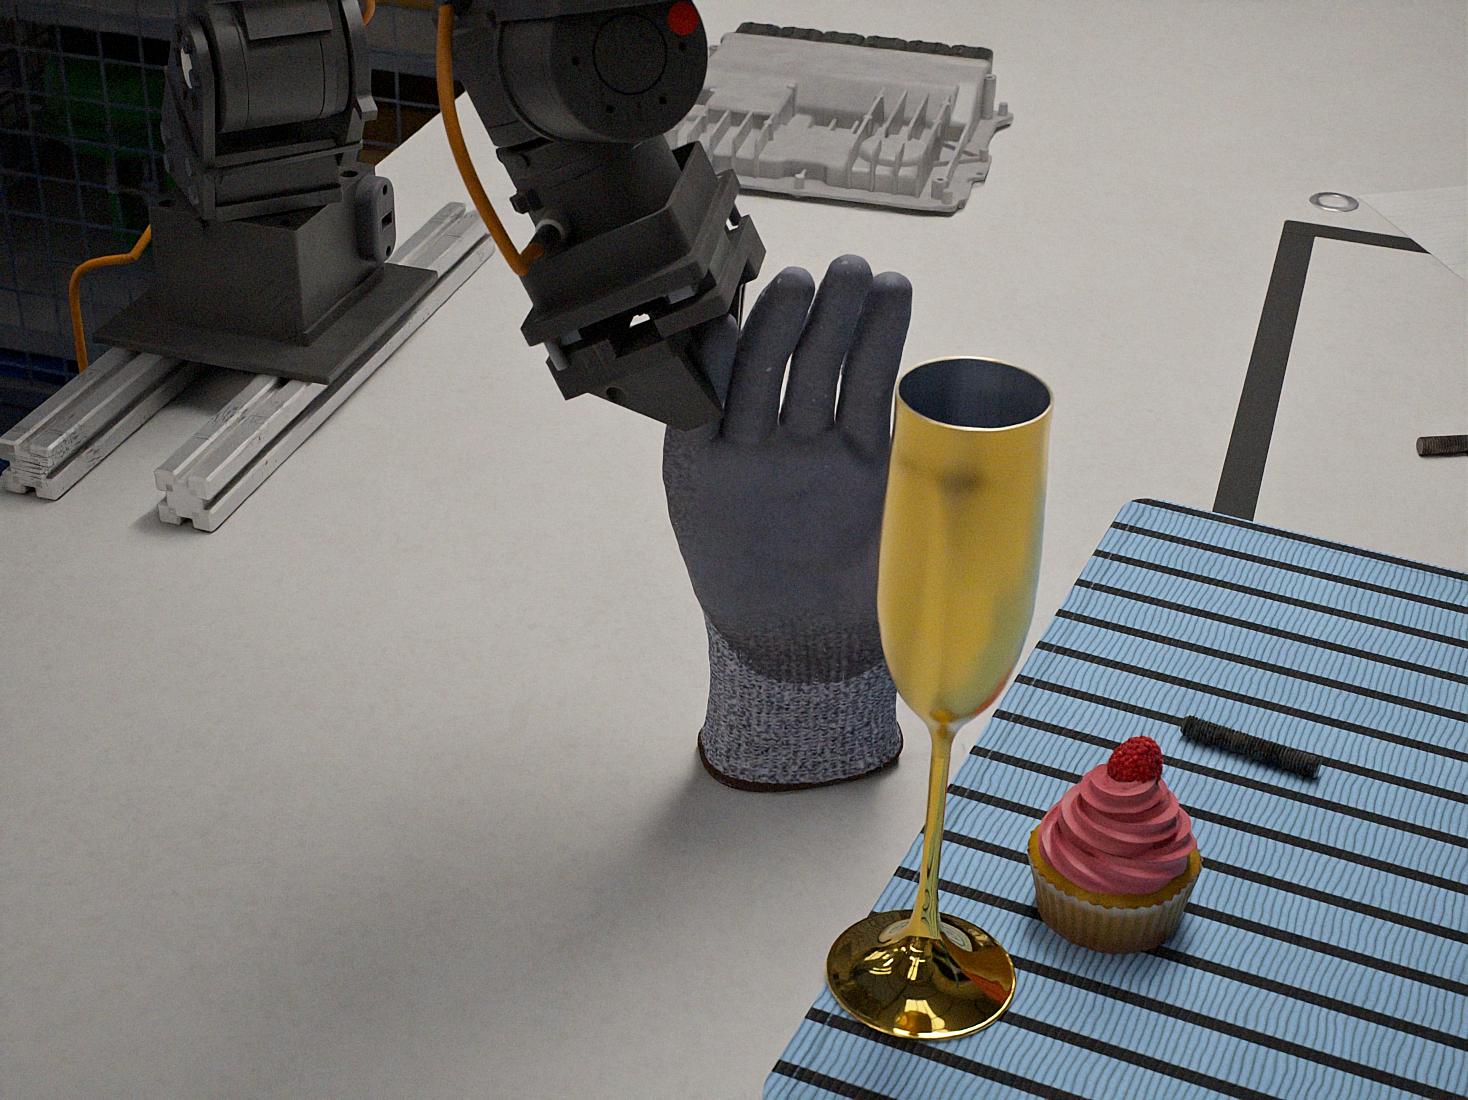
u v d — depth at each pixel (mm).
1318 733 990
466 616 1056
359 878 896
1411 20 1829
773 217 1457
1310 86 1691
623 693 1007
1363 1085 810
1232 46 1763
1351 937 877
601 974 853
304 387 1180
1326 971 860
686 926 877
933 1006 829
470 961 857
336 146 1173
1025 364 1291
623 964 858
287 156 1163
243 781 946
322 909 880
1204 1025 833
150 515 1125
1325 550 1120
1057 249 1427
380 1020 829
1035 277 1391
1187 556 1112
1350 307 1367
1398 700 1013
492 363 1274
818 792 951
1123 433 1225
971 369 746
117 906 878
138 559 1090
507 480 1163
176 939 863
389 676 1013
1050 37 1768
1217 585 1090
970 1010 831
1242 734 971
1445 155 1581
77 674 1008
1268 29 1799
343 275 1234
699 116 1511
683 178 822
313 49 1122
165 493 1143
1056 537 1131
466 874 900
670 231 796
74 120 2787
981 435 703
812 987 850
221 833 917
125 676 1008
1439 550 1130
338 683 1008
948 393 750
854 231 1442
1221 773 964
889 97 1559
